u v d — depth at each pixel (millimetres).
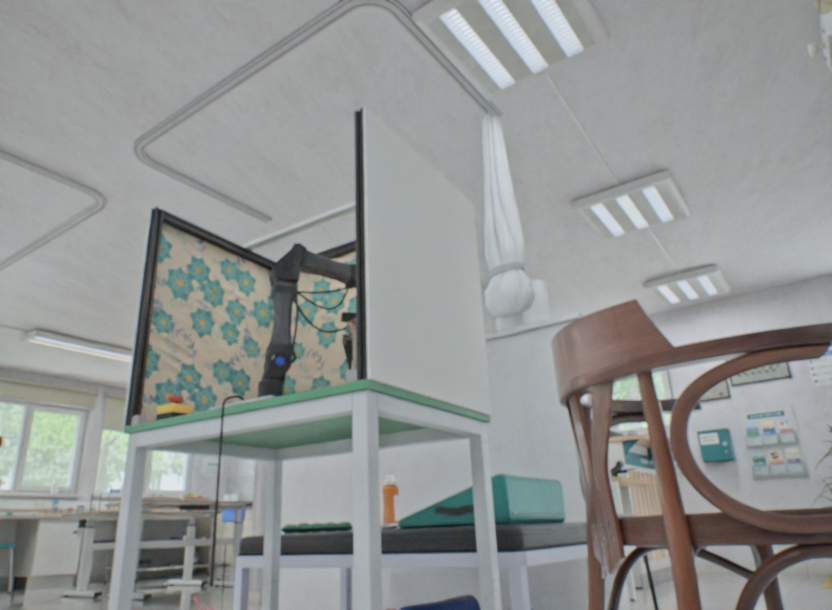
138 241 4392
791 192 4089
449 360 1594
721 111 3246
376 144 1515
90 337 6392
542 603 2466
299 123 3204
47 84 2859
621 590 1104
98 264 4728
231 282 2163
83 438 8019
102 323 6000
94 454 8004
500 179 2926
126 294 5322
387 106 3103
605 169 3736
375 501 1218
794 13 2631
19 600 5534
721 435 5562
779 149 3604
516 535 1731
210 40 2646
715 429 5603
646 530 856
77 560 7009
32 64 2737
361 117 1505
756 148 3585
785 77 3014
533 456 2650
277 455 2089
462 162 3605
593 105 3159
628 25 2659
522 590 1671
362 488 1216
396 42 2699
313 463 3404
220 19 2541
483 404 1712
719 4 2569
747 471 5494
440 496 2871
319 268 1733
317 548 2129
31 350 6737
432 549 1863
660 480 827
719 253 4985
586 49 2684
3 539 6924
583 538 2094
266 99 3018
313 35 2620
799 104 3216
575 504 2490
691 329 6093
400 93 3015
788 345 805
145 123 3155
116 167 3515
